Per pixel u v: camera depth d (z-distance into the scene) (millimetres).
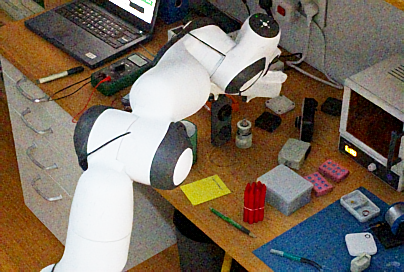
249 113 2424
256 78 1937
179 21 2779
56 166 2774
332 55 2510
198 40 1885
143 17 2696
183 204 2150
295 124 2346
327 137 2343
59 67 2596
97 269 1577
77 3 2834
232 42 1904
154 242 3029
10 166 3424
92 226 1540
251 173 2235
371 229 2071
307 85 2522
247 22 1892
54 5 2978
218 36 1897
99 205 1527
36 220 3197
